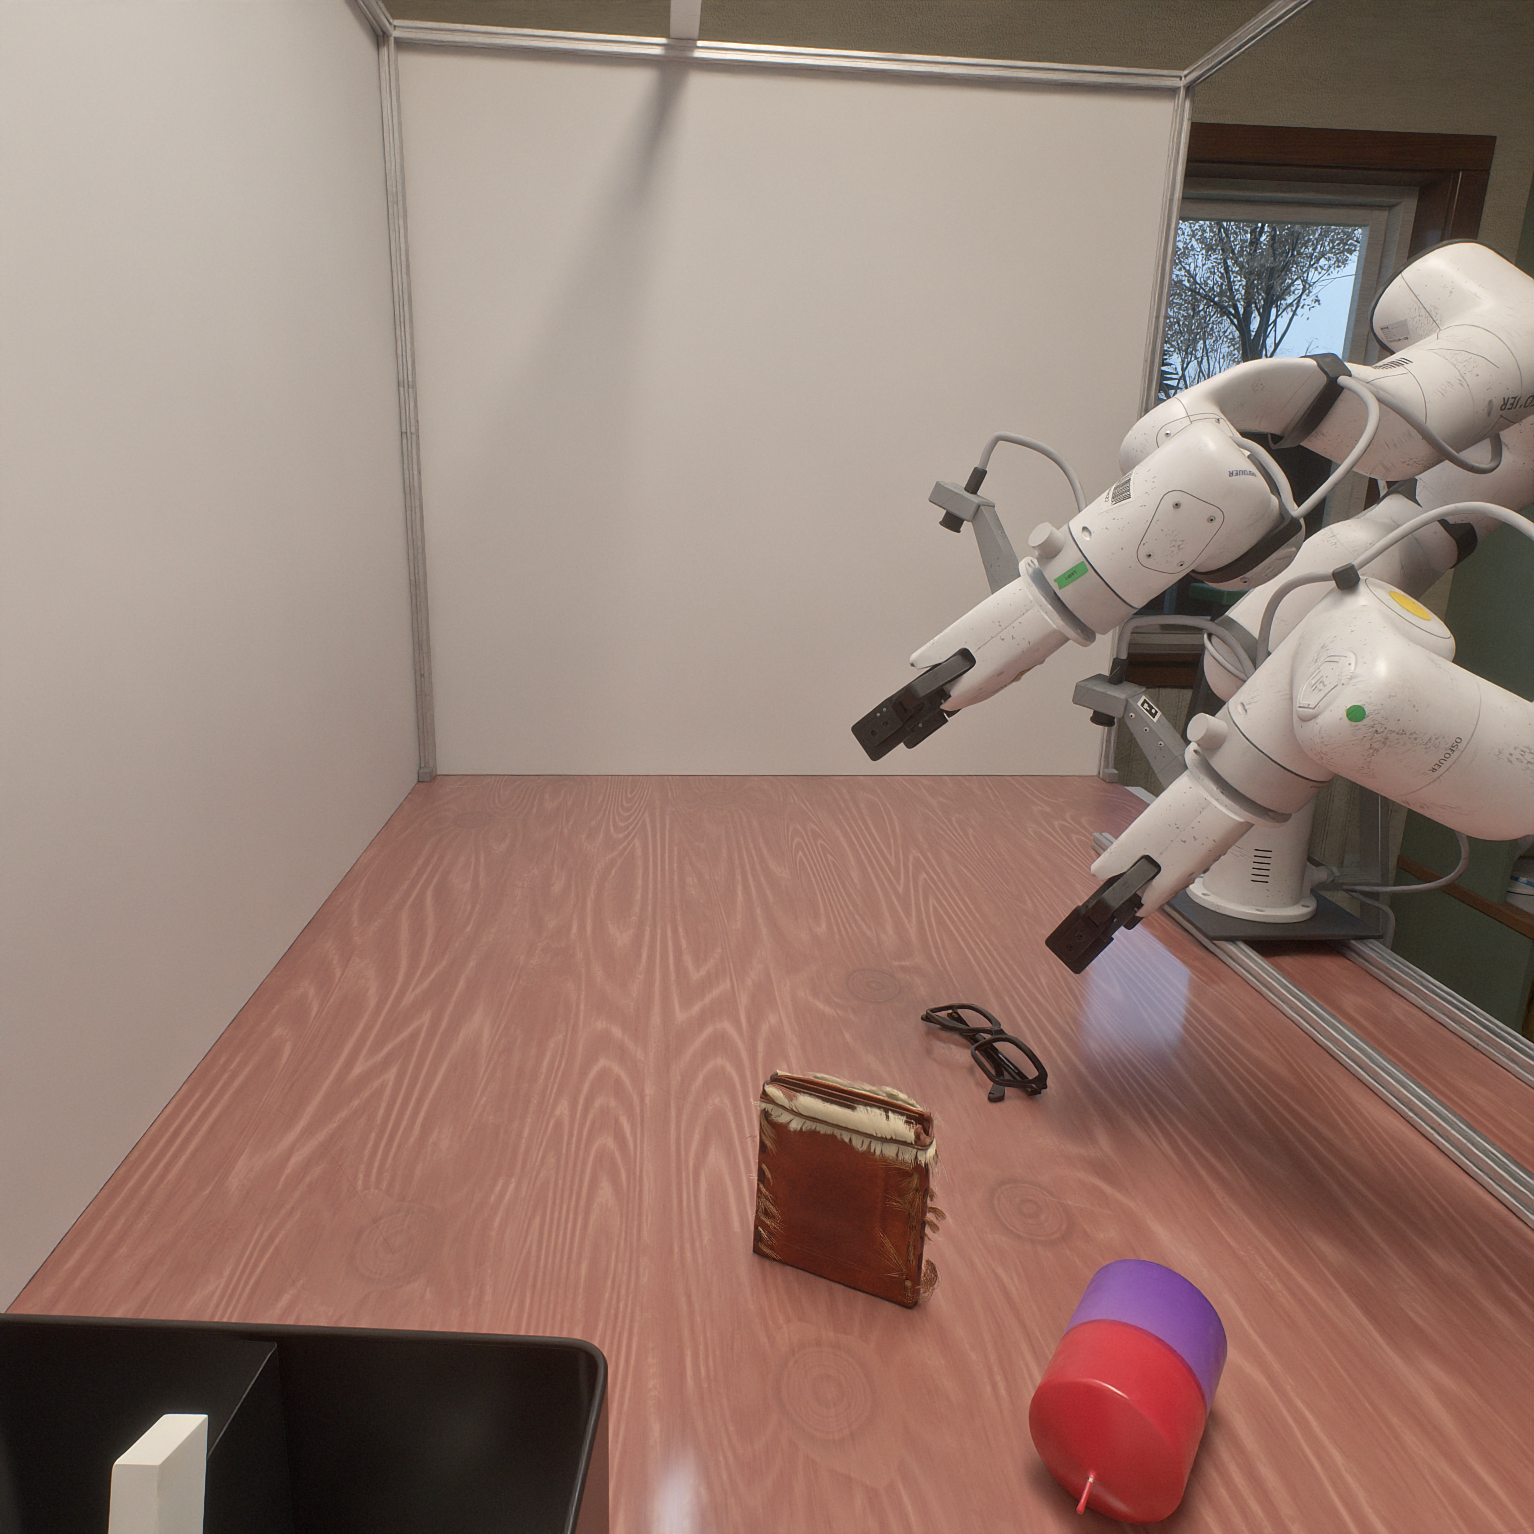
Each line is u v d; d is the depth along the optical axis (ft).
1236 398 2.482
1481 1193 2.374
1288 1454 1.722
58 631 2.087
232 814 2.934
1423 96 7.268
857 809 4.955
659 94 4.645
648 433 4.996
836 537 5.196
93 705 2.216
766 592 5.234
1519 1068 2.839
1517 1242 2.224
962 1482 1.655
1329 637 1.928
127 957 2.361
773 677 5.345
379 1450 1.169
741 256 4.838
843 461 5.107
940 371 5.042
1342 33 7.131
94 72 2.229
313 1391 1.152
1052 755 5.584
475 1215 2.208
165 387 2.537
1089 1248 2.163
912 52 6.961
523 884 3.956
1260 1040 2.993
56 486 2.081
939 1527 1.585
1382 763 1.773
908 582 5.284
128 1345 1.145
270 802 3.220
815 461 5.096
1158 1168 2.421
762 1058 2.825
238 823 2.976
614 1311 1.967
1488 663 7.731
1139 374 5.127
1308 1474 1.689
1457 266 2.567
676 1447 1.700
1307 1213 2.289
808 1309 1.984
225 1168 2.335
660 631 5.237
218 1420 1.166
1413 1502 1.650
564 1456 1.162
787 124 4.719
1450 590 8.109
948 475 5.168
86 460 2.189
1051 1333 1.946
